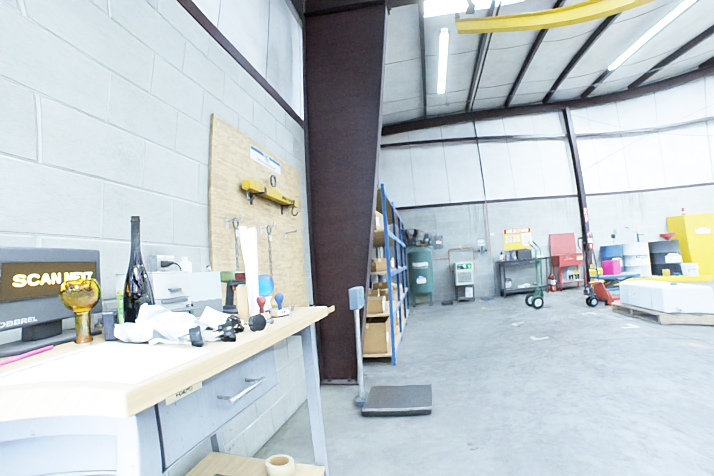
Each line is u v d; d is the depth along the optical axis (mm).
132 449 416
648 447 1548
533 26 3045
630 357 2682
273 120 2610
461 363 3442
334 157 3392
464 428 1970
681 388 2127
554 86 7826
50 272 652
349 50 3432
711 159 7930
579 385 2268
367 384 3114
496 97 8096
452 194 9278
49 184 828
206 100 1679
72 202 890
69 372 440
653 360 2586
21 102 792
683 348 2855
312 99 3473
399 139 9606
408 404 2354
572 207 8414
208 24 1648
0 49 783
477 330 4958
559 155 8689
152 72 1248
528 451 1564
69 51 913
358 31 3427
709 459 1527
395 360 3681
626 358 2668
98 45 999
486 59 6539
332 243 3349
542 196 8604
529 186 8838
